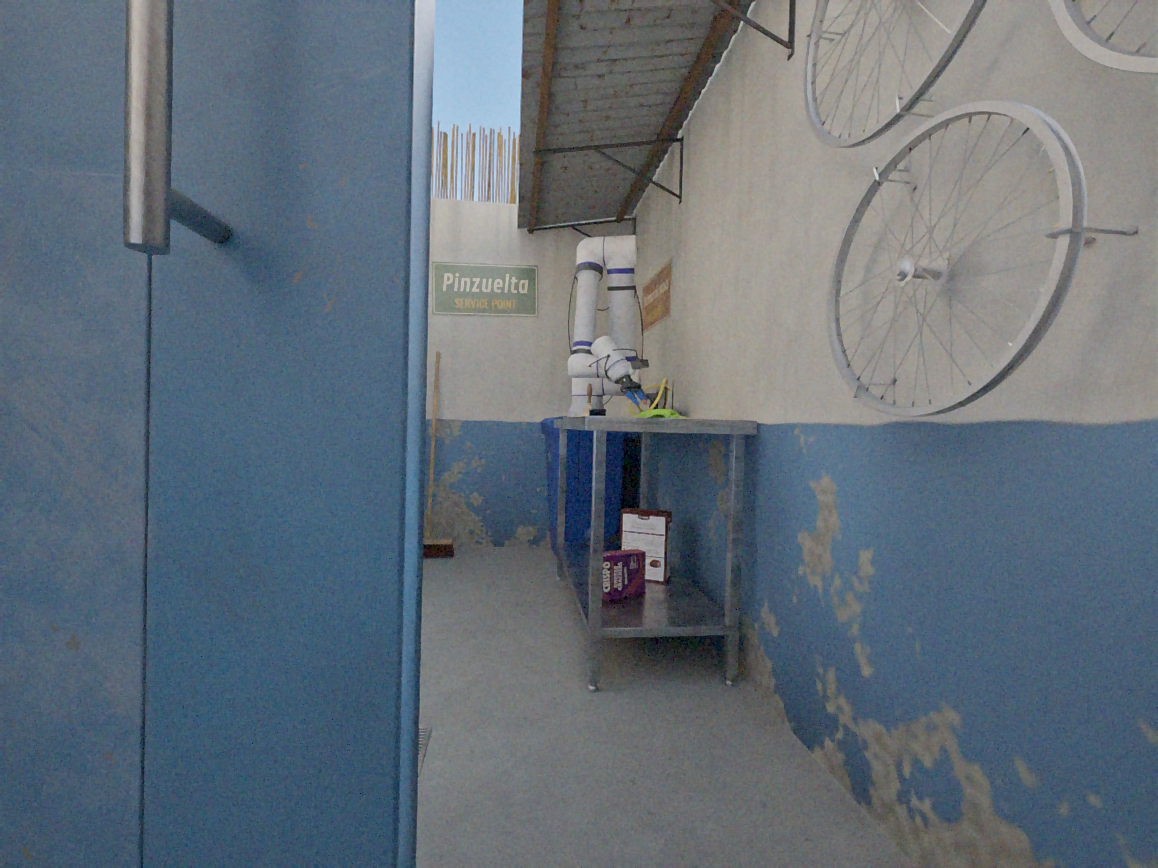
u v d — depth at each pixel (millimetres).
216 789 208
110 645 202
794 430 1428
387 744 213
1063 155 672
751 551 1664
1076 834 702
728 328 1886
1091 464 695
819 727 1282
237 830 209
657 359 2807
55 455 199
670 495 2519
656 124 2414
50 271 198
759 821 1081
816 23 1252
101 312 199
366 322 210
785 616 1451
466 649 1868
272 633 209
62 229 198
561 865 960
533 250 3432
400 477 212
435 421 3261
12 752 199
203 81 203
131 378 201
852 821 1088
